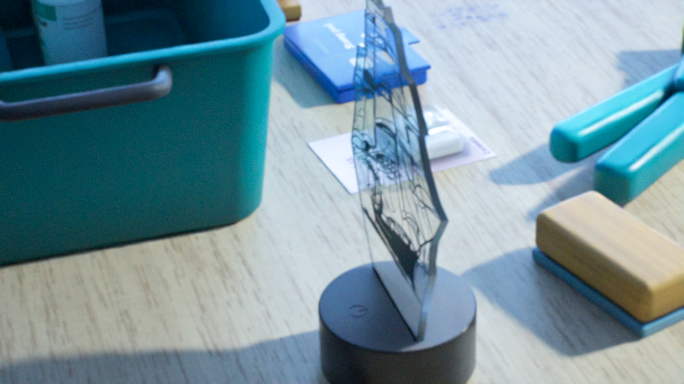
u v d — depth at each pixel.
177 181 0.936
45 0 1.081
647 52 1.161
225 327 0.879
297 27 1.180
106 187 0.924
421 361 0.795
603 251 0.870
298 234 0.960
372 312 0.820
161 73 0.860
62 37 1.090
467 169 1.022
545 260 0.915
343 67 1.119
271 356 0.854
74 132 0.894
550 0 1.247
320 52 1.141
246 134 0.930
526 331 0.867
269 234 0.961
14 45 1.198
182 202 0.947
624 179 0.950
